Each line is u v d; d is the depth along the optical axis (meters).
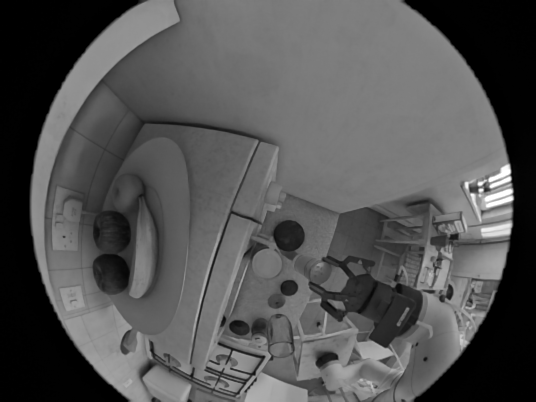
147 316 0.121
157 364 0.256
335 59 0.058
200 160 0.185
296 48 0.060
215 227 0.168
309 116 0.128
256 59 0.077
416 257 0.788
